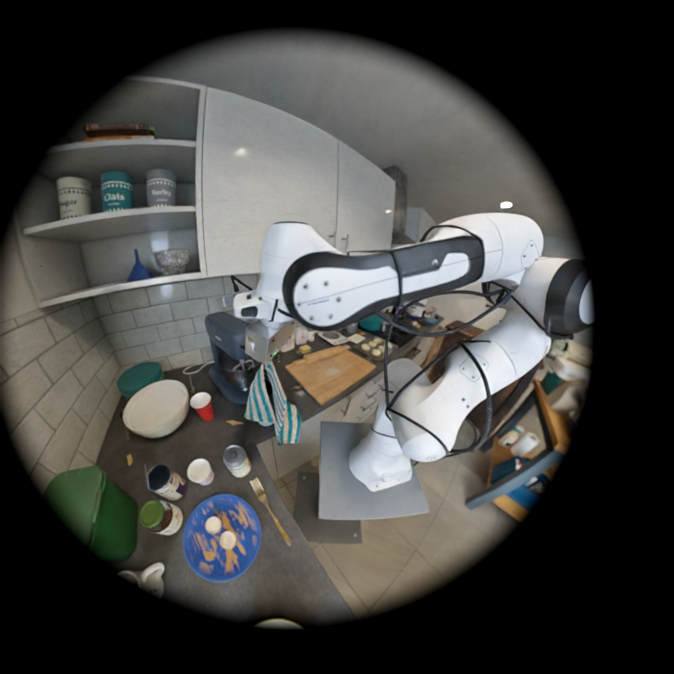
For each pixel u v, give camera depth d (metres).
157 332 0.707
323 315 0.165
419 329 1.431
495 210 0.897
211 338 0.689
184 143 0.292
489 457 0.769
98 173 0.264
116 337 0.591
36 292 0.200
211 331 0.654
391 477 0.346
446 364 0.239
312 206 0.587
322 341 1.197
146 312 0.647
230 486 0.339
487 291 0.208
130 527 0.164
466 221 0.131
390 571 0.354
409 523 0.569
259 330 0.304
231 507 0.282
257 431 0.526
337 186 0.604
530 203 0.534
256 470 0.392
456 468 0.804
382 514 0.265
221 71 0.248
